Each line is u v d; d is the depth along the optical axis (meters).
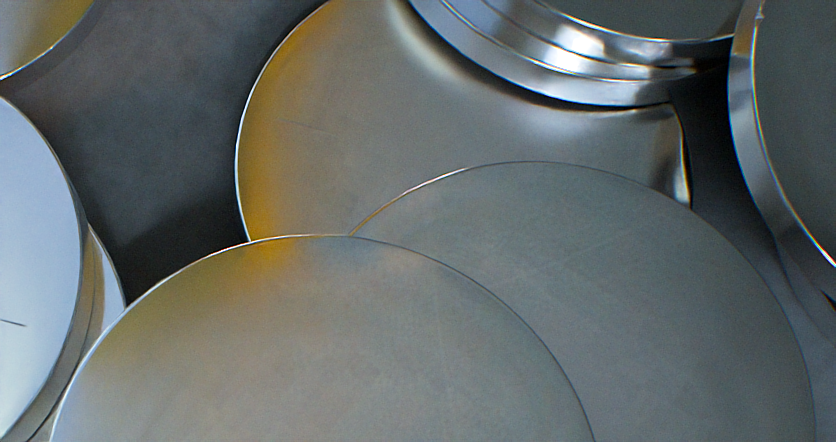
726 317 0.316
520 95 0.371
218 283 0.307
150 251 0.372
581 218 0.321
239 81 0.382
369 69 0.372
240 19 0.386
